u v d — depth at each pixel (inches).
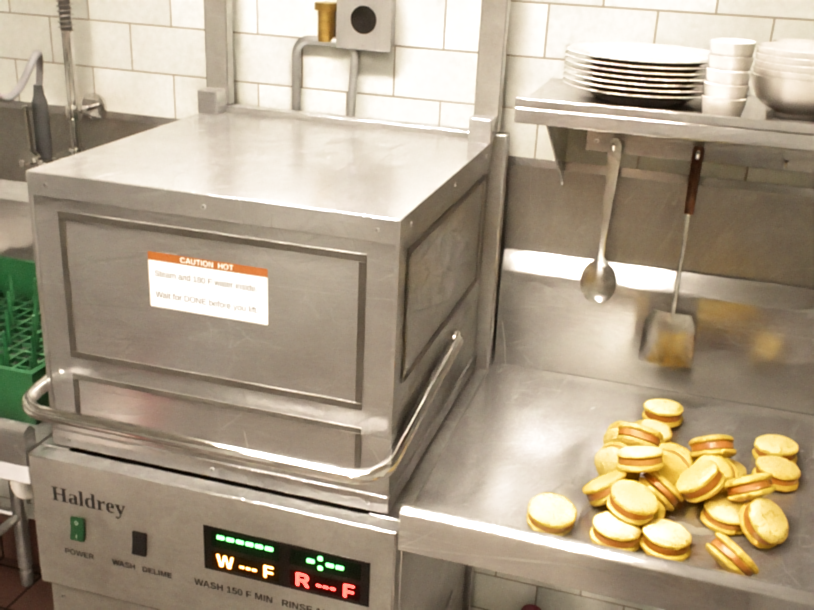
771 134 57.30
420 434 65.98
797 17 67.57
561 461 67.28
